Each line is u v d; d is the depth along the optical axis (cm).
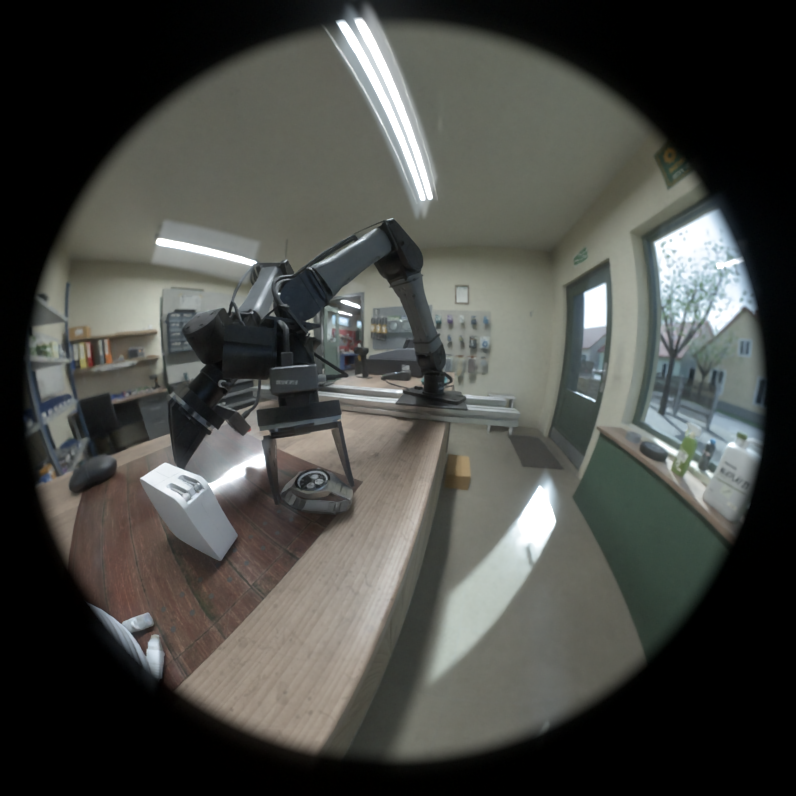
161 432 137.6
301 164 77.0
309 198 120.3
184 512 7.4
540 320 207.6
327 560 12.6
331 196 123.2
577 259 120.1
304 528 15.7
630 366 73.8
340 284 23.9
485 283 223.7
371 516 18.5
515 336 226.5
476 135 52.4
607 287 91.5
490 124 40.9
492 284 220.6
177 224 79.1
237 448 28.7
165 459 19.3
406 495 22.1
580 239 105.1
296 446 32.6
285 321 19.5
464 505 117.4
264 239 172.7
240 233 143.5
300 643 5.2
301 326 20.7
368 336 304.7
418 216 162.3
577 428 146.4
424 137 61.3
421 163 78.2
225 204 89.9
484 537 88.3
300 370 14.4
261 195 97.9
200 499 9.1
